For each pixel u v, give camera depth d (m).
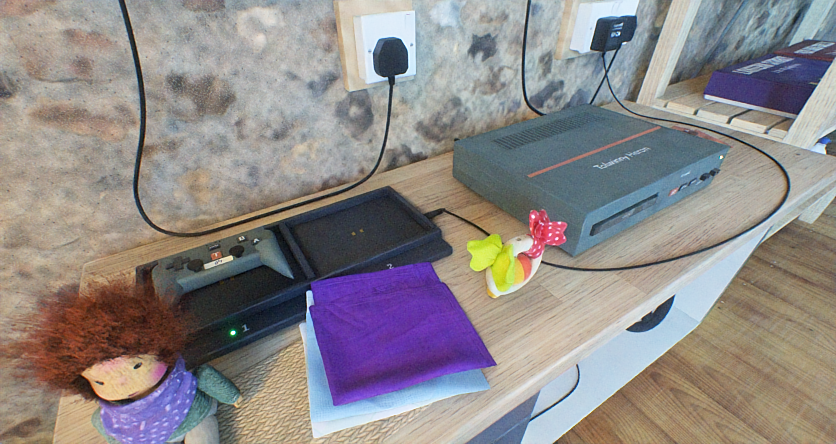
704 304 0.901
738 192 0.558
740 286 1.149
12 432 0.586
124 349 0.209
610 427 0.824
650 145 0.539
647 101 0.934
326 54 0.537
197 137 0.504
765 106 0.811
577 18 0.726
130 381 0.224
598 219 0.424
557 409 0.762
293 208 0.562
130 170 0.485
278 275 0.426
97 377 0.214
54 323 0.208
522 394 0.324
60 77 0.402
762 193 0.554
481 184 0.551
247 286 0.413
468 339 0.354
